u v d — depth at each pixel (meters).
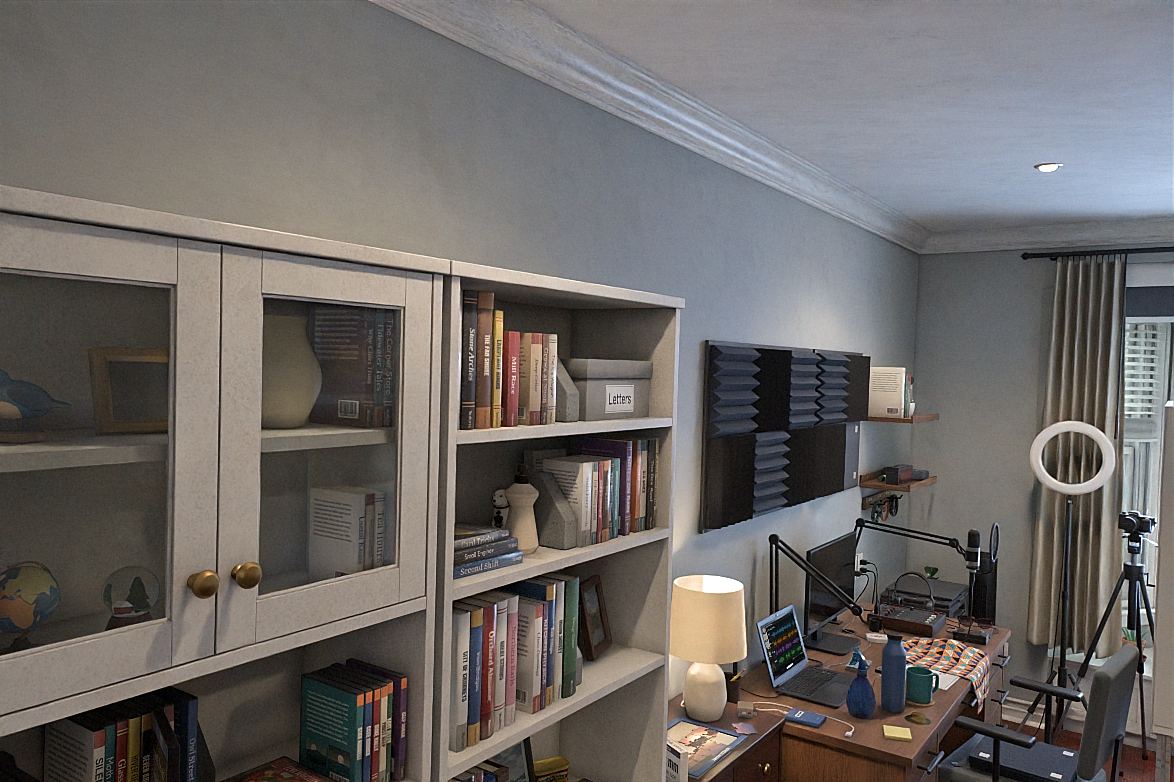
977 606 4.554
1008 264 4.713
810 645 3.466
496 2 1.857
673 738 2.441
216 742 1.443
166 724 1.159
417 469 1.372
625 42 2.124
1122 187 3.604
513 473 2.038
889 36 2.046
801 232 3.510
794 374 3.417
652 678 2.077
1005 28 1.988
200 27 1.396
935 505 4.938
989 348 4.770
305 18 1.554
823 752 2.674
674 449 2.049
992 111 2.607
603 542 1.862
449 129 1.857
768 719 2.604
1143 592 3.967
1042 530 4.517
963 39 2.056
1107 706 2.755
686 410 2.781
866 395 4.131
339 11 1.613
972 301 4.815
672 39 2.096
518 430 1.572
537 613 1.690
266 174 1.502
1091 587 4.410
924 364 4.961
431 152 1.817
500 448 1.996
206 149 1.412
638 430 2.090
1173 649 2.549
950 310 4.880
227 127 1.440
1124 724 3.029
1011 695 4.735
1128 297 4.451
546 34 2.017
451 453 1.431
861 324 4.185
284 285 1.160
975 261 4.805
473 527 1.650
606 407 1.874
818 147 3.068
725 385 2.888
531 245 2.100
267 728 1.521
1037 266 4.635
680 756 2.134
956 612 4.308
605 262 2.365
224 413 1.096
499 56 1.959
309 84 1.566
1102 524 4.347
